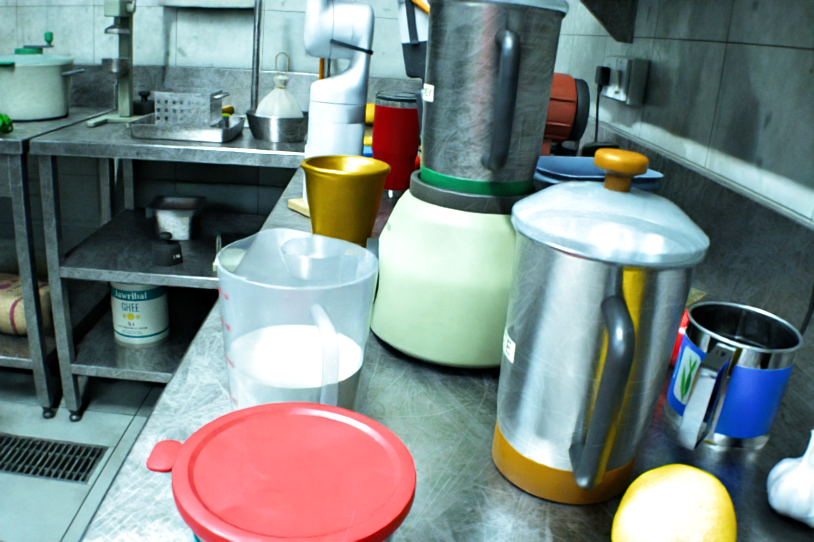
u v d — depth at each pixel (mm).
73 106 2155
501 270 591
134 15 2087
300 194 1214
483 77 558
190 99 1645
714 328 593
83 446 1772
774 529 432
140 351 1923
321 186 852
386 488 323
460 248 589
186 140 1647
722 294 876
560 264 400
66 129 1723
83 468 1695
